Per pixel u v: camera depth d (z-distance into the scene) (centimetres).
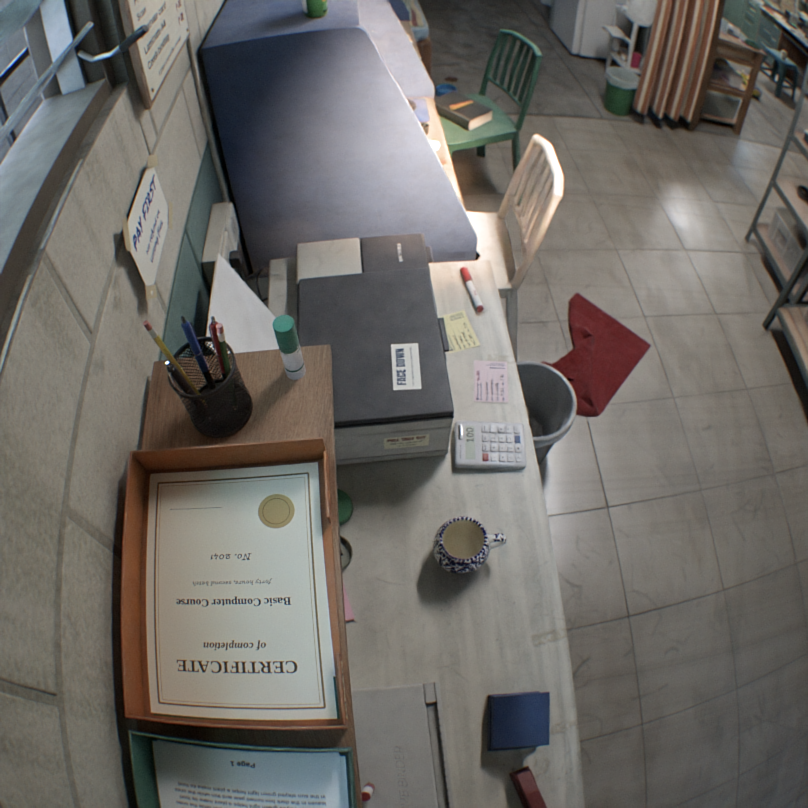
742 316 240.3
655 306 242.5
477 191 281.3
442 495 116.9
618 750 148.2
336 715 53.3
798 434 206.5
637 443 207.8
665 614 172.8
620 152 304.9
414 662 99.3
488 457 119.0
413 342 114.2
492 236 203.2
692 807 129.2
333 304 119.4
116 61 63.3
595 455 206.1
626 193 284.0
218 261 104.4
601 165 296.4
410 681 97.3
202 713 52.8
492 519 113.9
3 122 54.2
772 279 254.1
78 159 56.3
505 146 303.0
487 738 90.3
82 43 56.4
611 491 198.2
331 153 125.8
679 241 265.4
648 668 163.1
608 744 149.9
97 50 58.3
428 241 152.5
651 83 289.4
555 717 92.0
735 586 175.3
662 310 241.3
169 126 87.4
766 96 381.1
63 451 51.3
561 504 196.5
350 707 54.3
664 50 275.6
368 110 116.8
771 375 222.7
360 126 120.2
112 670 52.5
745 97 301.9
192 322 102.3
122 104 65.8
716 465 201.5
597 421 213.1
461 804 83.3
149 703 53.1
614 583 180.4
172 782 47.6
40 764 31.0
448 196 139.8
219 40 99.4
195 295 104.9
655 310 241.3
